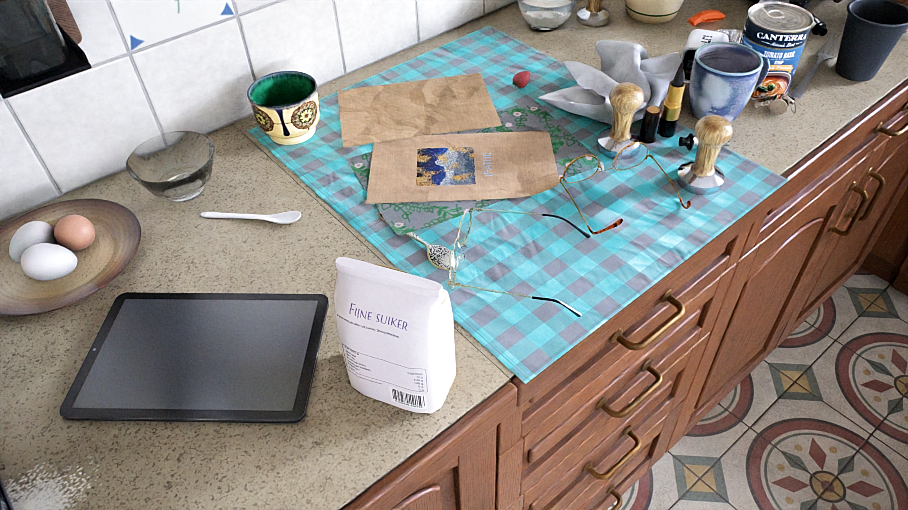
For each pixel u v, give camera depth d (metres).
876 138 1.185
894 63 1.077
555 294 0.753
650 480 1.554
